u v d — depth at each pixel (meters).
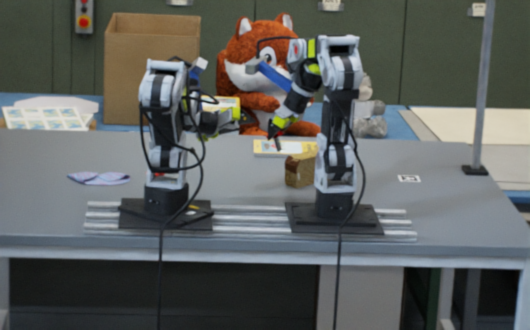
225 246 3.062
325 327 4.204
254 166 3.620
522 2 6.164
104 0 6.049
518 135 4.800
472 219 3.280
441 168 3.686
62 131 3.862
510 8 6.168
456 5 6.150
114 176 3.450
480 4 6.150
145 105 2.934
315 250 3.078
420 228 3.197
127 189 3.377
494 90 6.267
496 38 6.202
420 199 3.412
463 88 6.256
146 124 4.713
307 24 6.132
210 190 3.401
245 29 4.537
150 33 5.009
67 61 6.112
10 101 4.954
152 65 2.994
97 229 3.050
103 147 3.725
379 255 3.101
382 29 6.159
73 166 3.542
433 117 4.996
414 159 3.758
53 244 3.037
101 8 6.058
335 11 6.124
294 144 3.801
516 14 6.177
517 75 6.254
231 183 3.465
